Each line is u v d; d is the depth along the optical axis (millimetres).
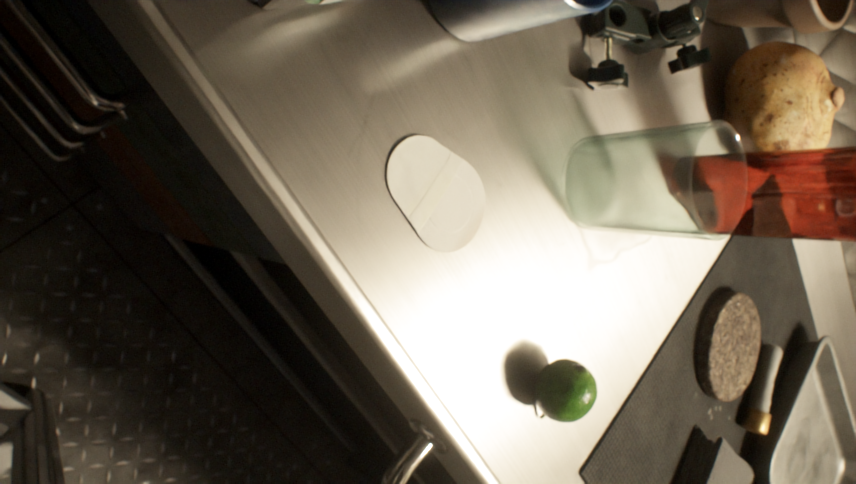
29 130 720
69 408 976
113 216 1004
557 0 266
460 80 344
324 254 280
